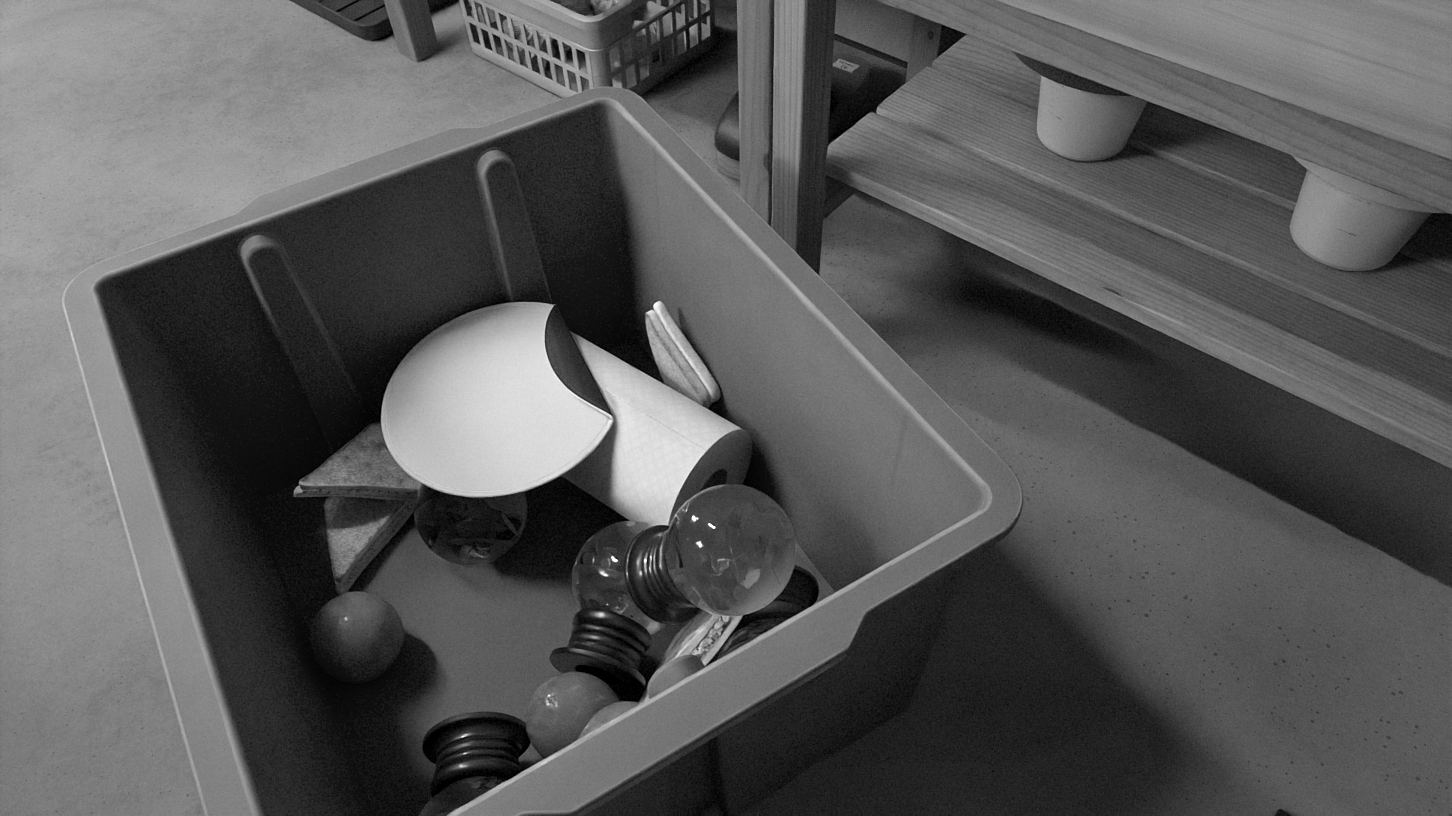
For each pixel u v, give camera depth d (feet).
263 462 3.200
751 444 3.116
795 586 2.805
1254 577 3.061
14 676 2.957
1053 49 2.424
